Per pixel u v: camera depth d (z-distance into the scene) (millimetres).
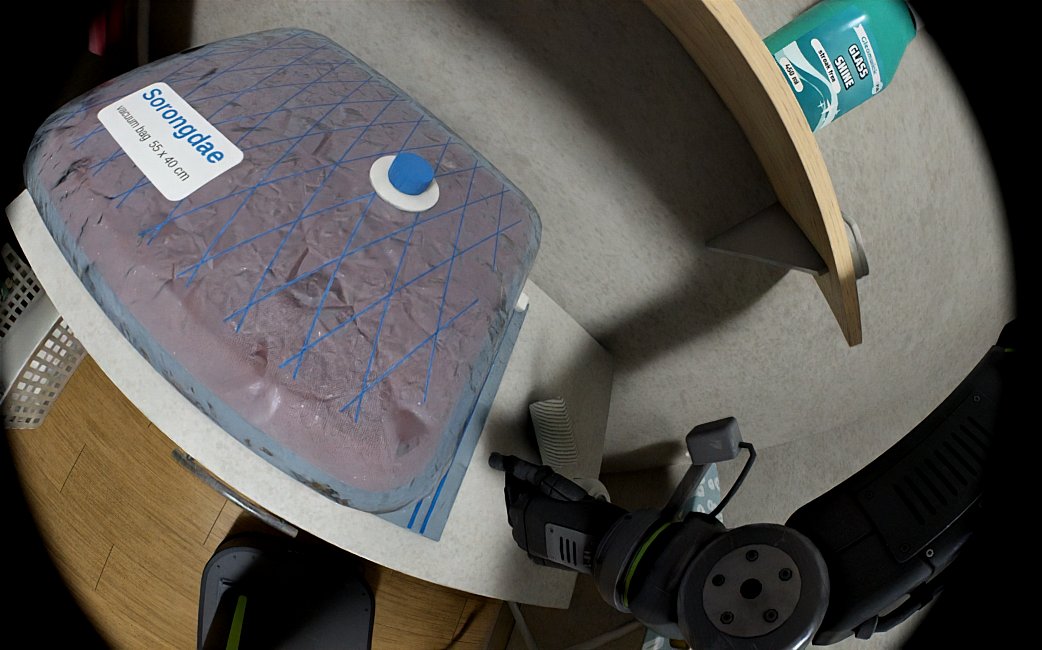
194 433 172
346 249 174
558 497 188
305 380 138
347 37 301
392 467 154
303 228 164
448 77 329
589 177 381
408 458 161
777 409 570
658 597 100
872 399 431
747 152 279
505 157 395
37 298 294
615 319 547
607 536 148
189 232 116
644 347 573
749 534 93
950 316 222
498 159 400
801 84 132
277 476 206
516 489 212
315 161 184
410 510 267
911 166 164
